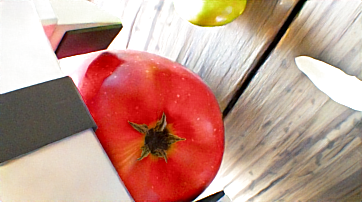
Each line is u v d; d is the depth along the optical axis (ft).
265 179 0.523
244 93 0.453
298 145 0.450
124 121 0.315
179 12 0.354
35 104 0.167
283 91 0.417
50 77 0.186
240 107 0.469
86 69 0.354
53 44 0.320
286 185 0.505
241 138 0.501
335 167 0.434
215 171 0.349
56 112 0.174
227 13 0.327
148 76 0.325
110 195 0.174
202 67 0.463
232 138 0.511
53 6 0.300
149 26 0.470
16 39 0.180
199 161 0.341
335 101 0.381
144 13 0.461
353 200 0.446
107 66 0.340
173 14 0.437
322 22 0.337
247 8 0.376
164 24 0.455
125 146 0.307
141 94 0.314
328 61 0.359
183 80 0.348
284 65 0.395
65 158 0.167
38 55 0.187
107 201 0.171
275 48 0.391
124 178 0.307
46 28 0.279
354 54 0.335
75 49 0.349
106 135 0.295
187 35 0.445
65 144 0.171
